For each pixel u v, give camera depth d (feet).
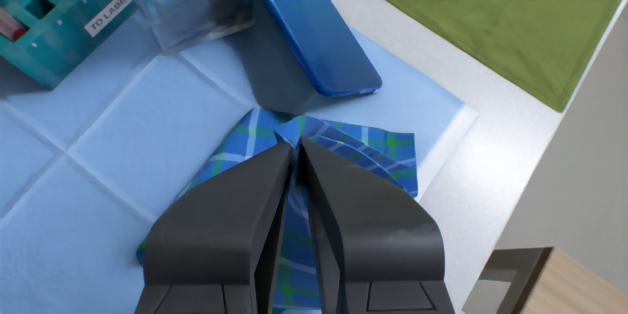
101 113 0.953
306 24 0.925
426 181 0.975
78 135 0.933
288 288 0.664
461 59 1.088
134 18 1.027
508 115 1.055
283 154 0.397
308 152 0.404
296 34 0.876
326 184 0.315
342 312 0.251
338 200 0.284
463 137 1.026
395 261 0.237
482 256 0.947
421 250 0.239
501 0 1.149
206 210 0.261
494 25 1.125
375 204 0.276
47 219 0.878
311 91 1.016
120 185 0.911
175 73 0.996
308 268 0.610
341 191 0.300
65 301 0.838
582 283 1.215
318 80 0.842
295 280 0.645
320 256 0.365
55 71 0.929
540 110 1.067
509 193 0.996
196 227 0.239
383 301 0.230
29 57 0.846
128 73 0.986
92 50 0.987
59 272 0.852
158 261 0.230
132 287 0.856
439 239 0.241
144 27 1.023
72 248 0.866
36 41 0.838
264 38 1.045
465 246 0.950
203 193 0.288
